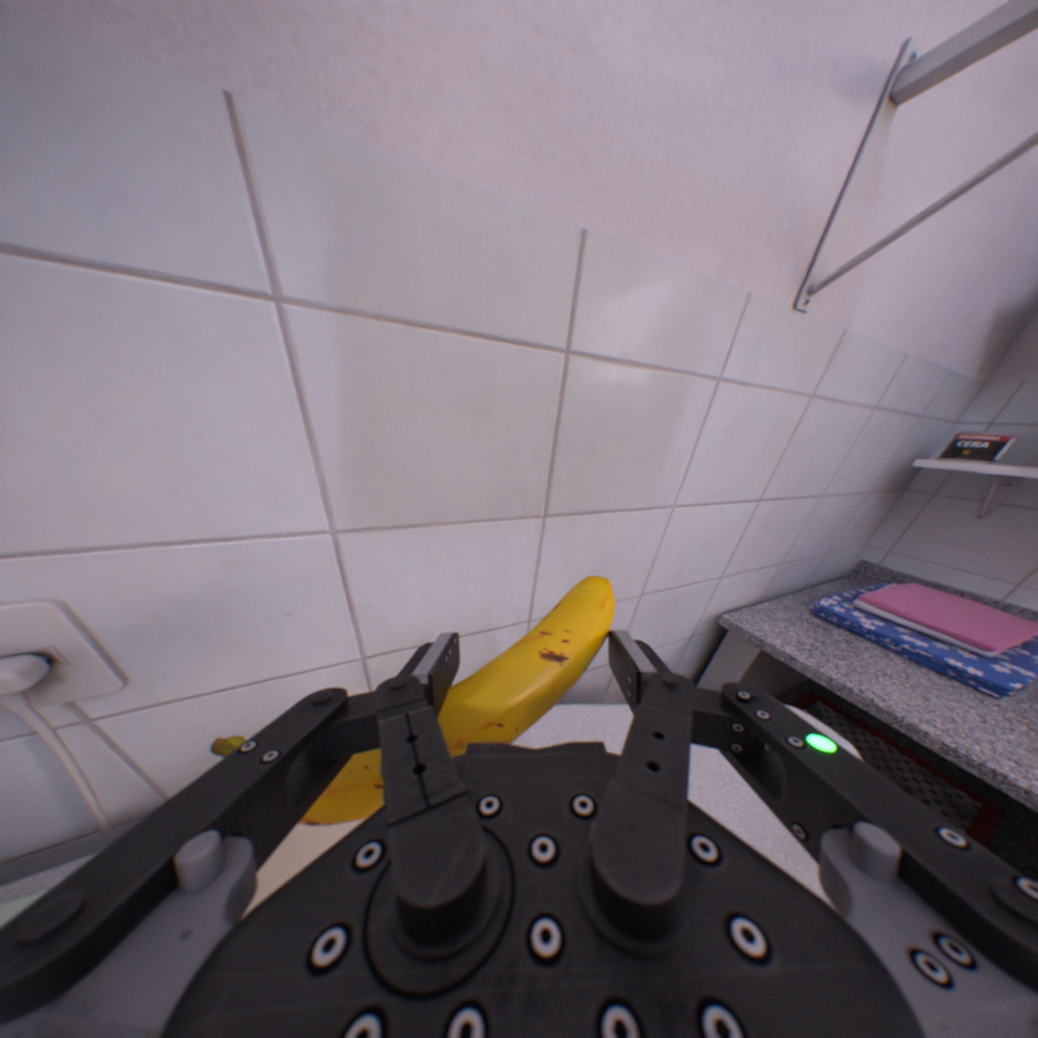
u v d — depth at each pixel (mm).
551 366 278
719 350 344
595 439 334
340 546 279
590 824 54
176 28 139
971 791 704
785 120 259
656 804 51
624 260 260
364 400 233
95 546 212
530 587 404
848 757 67
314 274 192
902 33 263
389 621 340
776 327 361
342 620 316
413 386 242
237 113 155
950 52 249
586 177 224
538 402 289
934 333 501
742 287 319
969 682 506
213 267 175
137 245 161
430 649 120
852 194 313
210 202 164
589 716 411
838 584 843
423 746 66
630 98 213
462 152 193
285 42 151
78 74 135
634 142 225
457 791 54
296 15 149
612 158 225
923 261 409
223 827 57
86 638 230
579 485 356
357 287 202
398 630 351
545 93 195
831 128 277
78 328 166
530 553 376
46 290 157
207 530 233
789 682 916
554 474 335
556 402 296
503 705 111
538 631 135
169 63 142
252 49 149
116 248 159
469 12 169
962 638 550
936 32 274
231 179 163
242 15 144
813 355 409
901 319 450
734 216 280
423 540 309
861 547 866
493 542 345
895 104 286
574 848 50
